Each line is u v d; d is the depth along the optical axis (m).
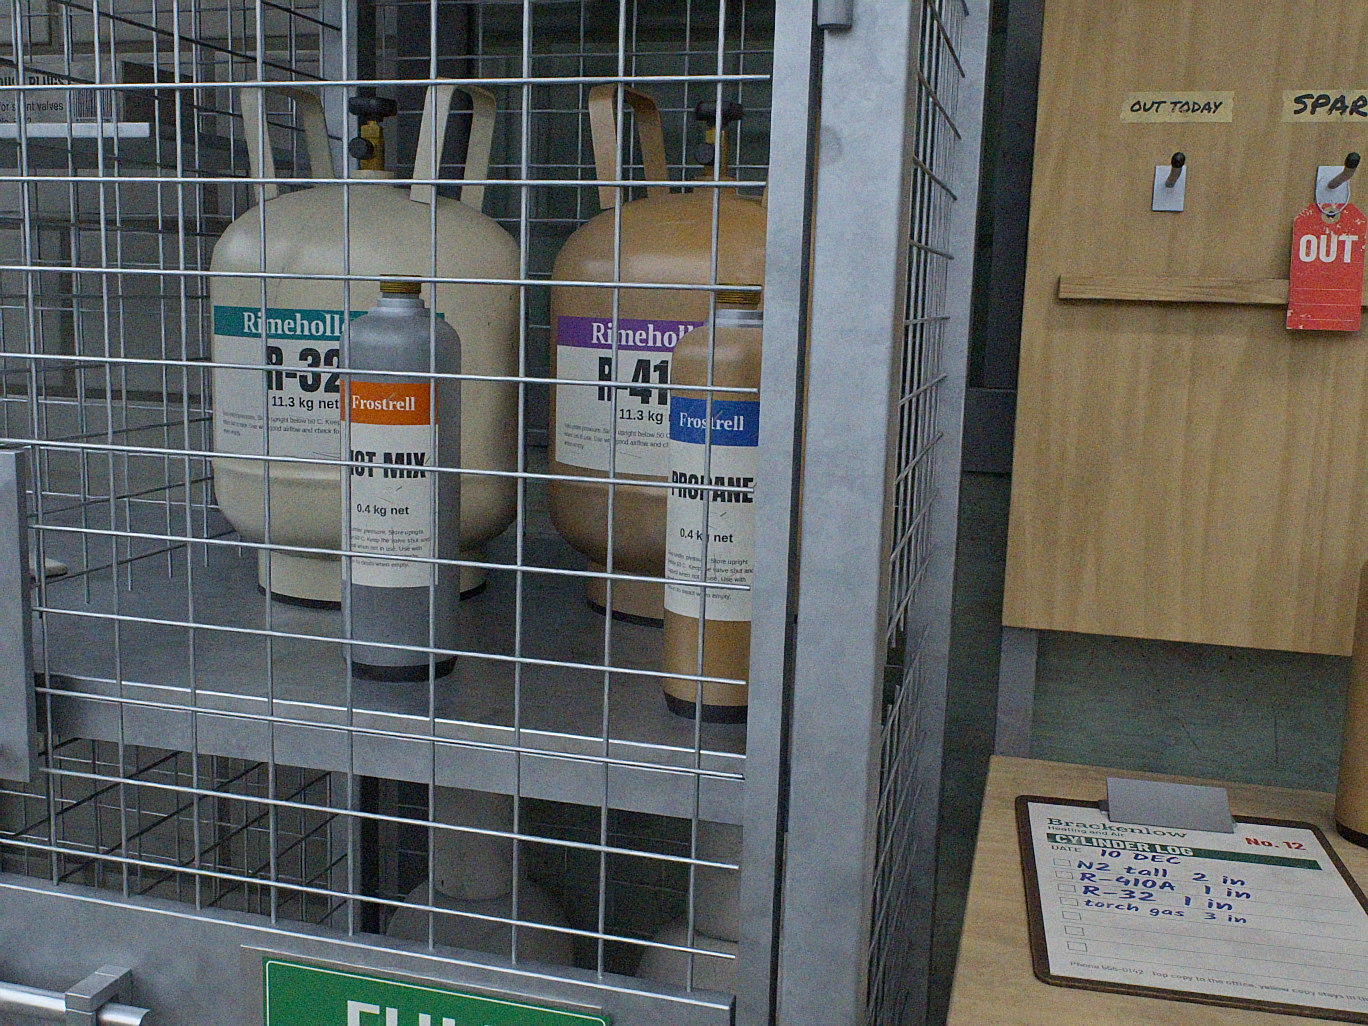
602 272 0.960
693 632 0.782
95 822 1.049
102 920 0.836
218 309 1.016
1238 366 1.129
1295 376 1.118
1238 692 1.278
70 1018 0.806
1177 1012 0.798
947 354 1.195
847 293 0.656
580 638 0.971
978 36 1.151
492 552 1.273
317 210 0.984
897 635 1.356
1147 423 1.155
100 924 0.837
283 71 1.535
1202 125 1.111
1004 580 1.206
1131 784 1.104
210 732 0.826
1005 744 1.238
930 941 1.276
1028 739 1.232
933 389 1.127
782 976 0.717
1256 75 1.095
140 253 1.617
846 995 0.708
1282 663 1.274
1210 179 1.115
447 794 1.226
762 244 0.940
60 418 1.679
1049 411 1.175
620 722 0.785
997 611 1.338
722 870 1.162
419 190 1.008
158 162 1.066
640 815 1.459
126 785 1.731
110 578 1.120
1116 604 1.182
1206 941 0.877
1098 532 1.178
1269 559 1.144
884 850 0.977
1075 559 1.186
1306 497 1.129
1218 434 1.141
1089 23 1.122
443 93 0.996
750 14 1.385
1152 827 1.065
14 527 0.806
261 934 0.806
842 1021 0.710
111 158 1.008
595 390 0.974
